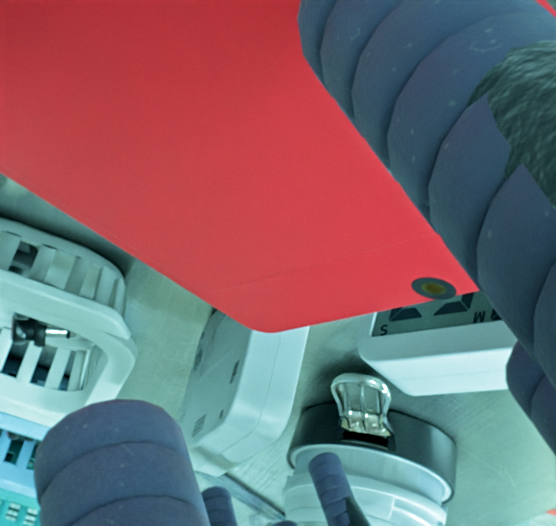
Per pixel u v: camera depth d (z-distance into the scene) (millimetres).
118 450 90
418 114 61
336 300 276
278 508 797
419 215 229
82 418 93
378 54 66
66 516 87
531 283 51
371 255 251
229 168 231
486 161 55
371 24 68
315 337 514
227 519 426
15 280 431
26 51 211
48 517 89
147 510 85
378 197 227
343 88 71
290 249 256
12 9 201
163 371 604
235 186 237
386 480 558
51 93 222
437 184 59
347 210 234
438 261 246
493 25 61
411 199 65
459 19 63
